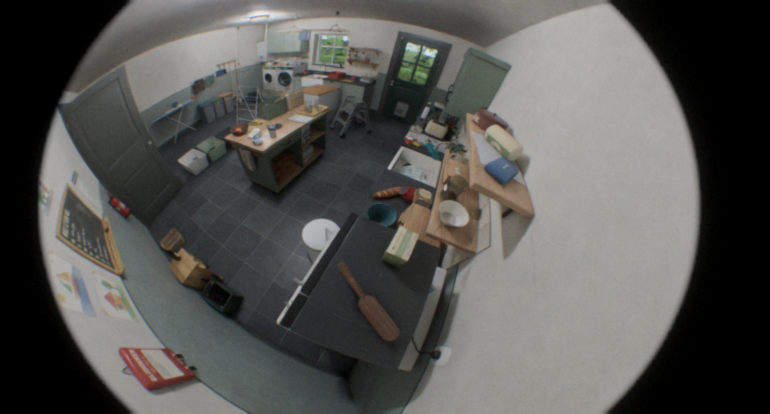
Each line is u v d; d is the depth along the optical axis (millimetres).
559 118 373
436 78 3093
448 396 270
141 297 386
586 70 177
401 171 1906
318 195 2410
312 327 384
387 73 3386
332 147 3129
